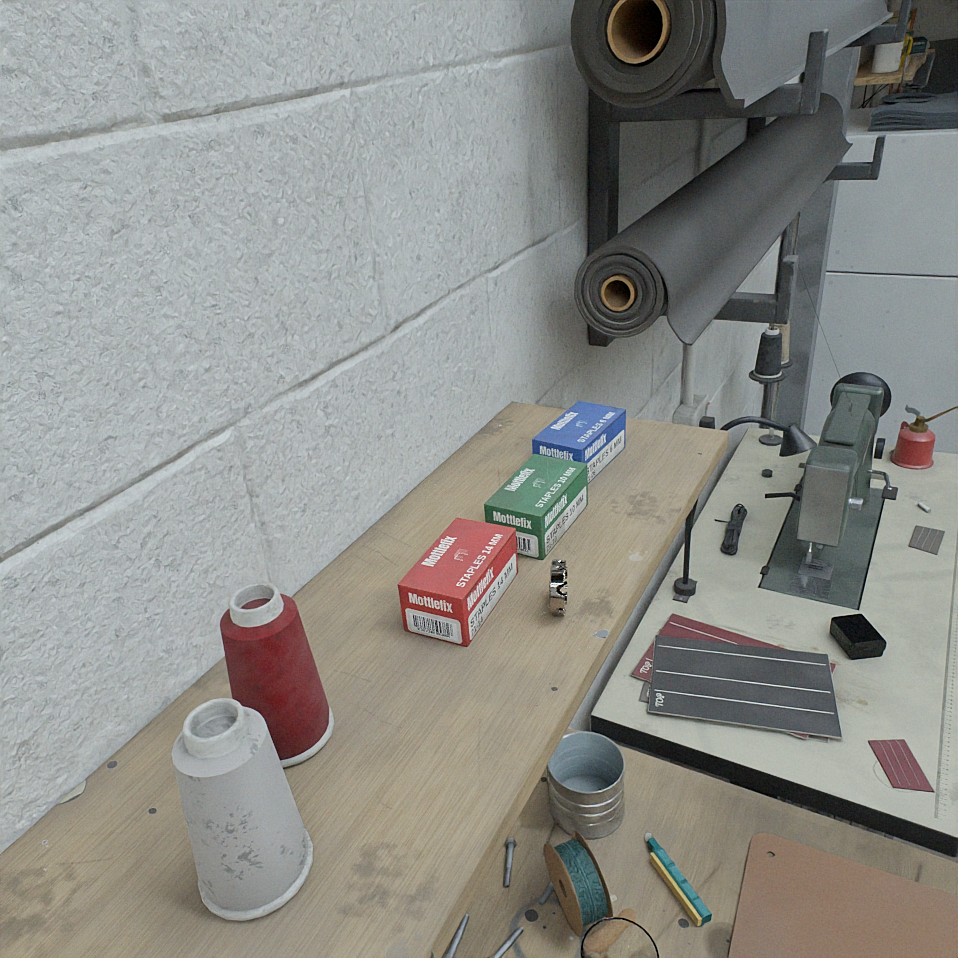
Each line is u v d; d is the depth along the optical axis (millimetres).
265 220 598
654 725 1410
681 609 1667
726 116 985
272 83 583
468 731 545
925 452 2050
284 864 443
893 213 2366
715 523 1927
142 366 527
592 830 1086
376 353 745
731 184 1205
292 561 692
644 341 1447
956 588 1664
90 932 449
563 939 983
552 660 597
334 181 657
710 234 1068
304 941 433
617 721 1423
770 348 1953
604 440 822
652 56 829
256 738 418
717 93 979
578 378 1199
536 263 1007
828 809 1285
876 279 2462
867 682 1462
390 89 701
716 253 1086
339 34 634
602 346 1192
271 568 671
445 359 855
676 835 1090
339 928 437
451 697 573
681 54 816
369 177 695
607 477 822
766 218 1326
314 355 670
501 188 897
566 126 1014
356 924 438
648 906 1010
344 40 640
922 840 1229
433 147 771
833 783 1287
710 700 1434
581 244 1120
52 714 516
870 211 2390
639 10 884
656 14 938
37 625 495
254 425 624
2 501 463
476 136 834
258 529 649
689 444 868
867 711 1406
